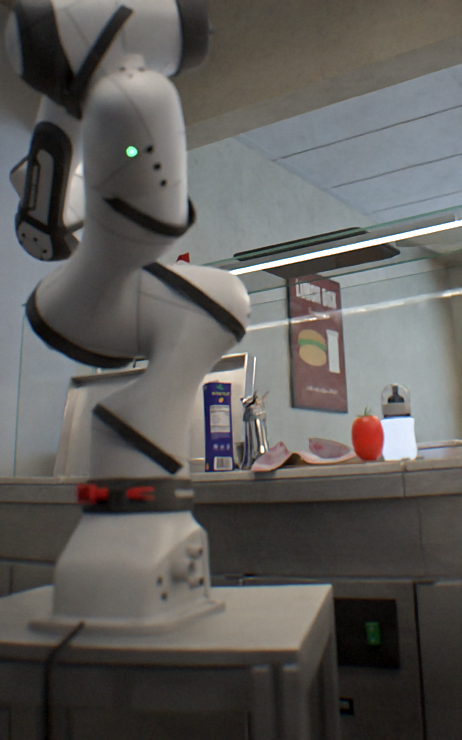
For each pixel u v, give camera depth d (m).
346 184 4.995
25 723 1.288
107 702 0.561
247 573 1.210
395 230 1.753
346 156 4.587
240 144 4.335
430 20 2.456
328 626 0.841
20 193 1.139
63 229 1.019
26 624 0.661
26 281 2.772
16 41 0.729
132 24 0.756
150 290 0.847
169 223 0.786
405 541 1.094
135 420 0.787
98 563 0.669
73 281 0.819
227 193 4.098
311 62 2.663
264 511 1.231
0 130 2.835
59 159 0.936
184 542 0.746
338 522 1.159
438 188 5.155
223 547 1.248
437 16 2.446
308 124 4.163
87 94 0.740
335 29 2.654
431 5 2.472
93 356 0.847
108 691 0.564
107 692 0.564
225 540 1.251
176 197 0.782
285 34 2.772
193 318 0.841
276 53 2.765
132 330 0.835
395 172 4.843
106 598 0.649
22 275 2.762
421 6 2.492
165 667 0.571
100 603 0.646
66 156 0.936
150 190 0.752
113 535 0.704
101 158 0.735
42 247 1.035
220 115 2.819
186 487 0.792
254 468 1.201
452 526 1.066
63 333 0.830
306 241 1.848
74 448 2.307
